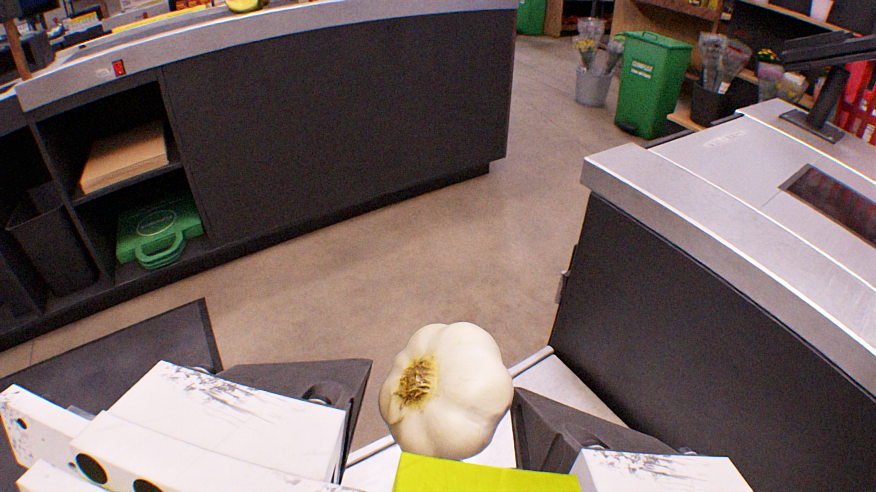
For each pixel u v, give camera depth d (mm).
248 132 1315
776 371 270
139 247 1411
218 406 74
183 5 2240
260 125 1325
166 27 1332
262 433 71
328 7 1216
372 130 1568
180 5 2229
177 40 1029
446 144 1793
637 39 2228
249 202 1454
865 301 230
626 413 448
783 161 407
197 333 1302
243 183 1403
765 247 281
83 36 2203
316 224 1737
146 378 74
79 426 67
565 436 96
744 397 303
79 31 2175
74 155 1219
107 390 1102
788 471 272
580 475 81
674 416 383
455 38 1524
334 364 128
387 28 1366
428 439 123
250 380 91
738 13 2009
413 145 1706
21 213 1147
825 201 341
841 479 226
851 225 308
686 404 365
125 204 1742
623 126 2496
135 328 1306
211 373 89
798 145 452
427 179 1845
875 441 199
